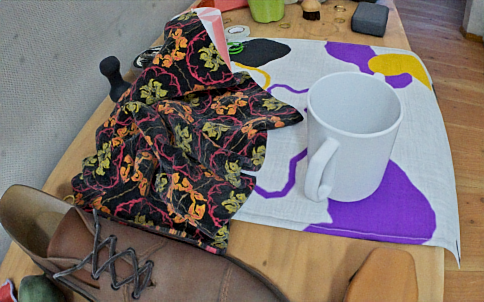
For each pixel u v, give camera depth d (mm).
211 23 350
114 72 378
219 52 384
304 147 331
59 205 256
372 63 420
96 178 299
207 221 255
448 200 263
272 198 294
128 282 191
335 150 216
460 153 1148
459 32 1875
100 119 423
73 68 403
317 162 208
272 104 371
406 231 245
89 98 450
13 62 292
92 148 383
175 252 220
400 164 296
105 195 262
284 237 267
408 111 343
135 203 273
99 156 337
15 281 256
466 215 952
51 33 345
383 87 241
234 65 450
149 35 580
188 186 268
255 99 378
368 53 439
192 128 309
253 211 288
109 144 337
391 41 462
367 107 270
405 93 365
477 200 980
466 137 1200
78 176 346
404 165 294
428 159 292
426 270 219
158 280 198
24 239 253
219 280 207
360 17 465
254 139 333
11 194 236
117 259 196
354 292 183
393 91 231
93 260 184
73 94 414
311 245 258
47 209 275
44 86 354
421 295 205
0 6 246
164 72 344
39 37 325
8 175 309
